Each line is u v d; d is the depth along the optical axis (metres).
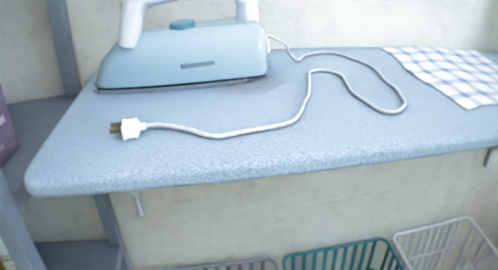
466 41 0.695
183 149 0.345
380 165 0.825
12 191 0.346
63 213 0.743
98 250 0.743
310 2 0.609
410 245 1.011
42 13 0.528
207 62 0.466
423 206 0.932
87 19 0.553
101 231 0.786
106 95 0.471
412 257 0.988
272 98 0.446
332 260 0.916
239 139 0.360
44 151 0.345
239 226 0.843
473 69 0.570
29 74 0.575
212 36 0.461
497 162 0.913
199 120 0.397
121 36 0.444
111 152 0.342
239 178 0.331
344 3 0.619
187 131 0.369
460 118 0.399
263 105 0.428
